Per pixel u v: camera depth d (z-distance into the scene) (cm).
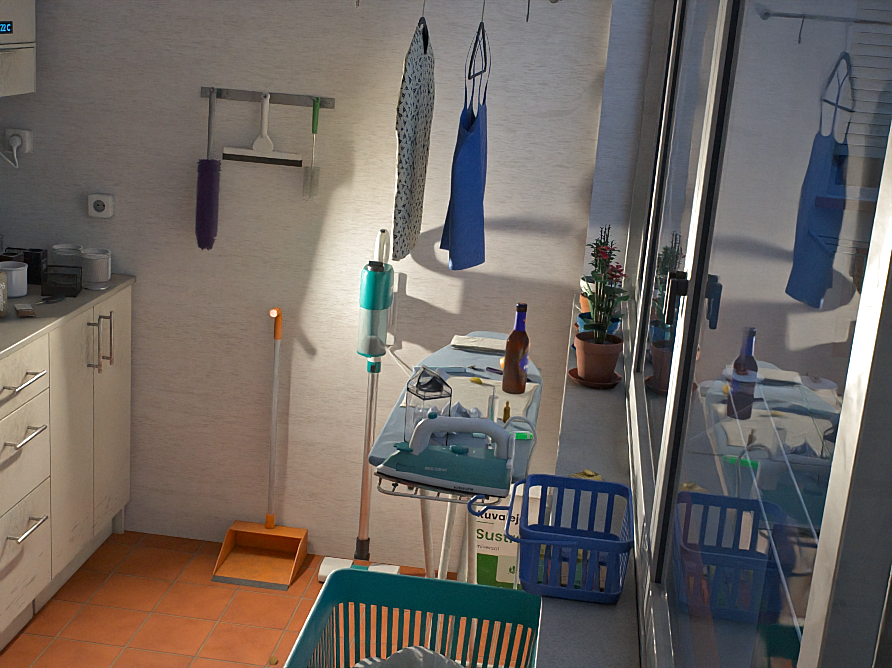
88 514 371.2
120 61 370.2
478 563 383.9
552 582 172.1
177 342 391.6
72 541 360.9
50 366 332.3
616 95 344.8
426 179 367.9
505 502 378.1
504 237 369.5
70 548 360.0
